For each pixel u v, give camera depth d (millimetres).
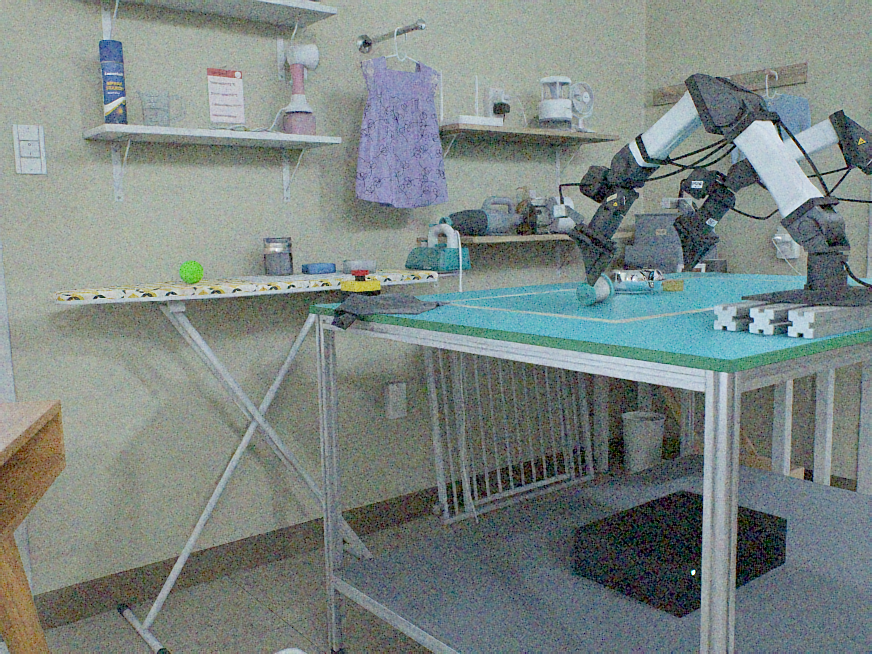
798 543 2029
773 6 2971
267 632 2101
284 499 2556
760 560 1839
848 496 2361
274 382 2254
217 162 2323
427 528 2798
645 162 1602
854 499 2335
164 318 2268
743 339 1201
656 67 3393
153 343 2256
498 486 2991
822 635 1581
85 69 2084
